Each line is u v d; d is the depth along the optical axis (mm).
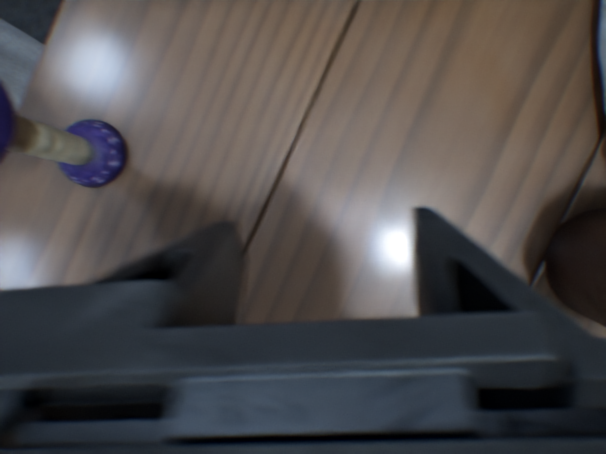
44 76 325
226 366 71
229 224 125
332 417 67
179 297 90
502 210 318
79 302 82
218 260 112
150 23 322
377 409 67
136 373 73
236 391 71
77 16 324
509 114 316
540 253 317
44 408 83
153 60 323
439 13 316
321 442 63
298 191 322
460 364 68
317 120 320
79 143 288
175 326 84
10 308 83
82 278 328
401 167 319
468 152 317
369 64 318
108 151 310
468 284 111
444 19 316
